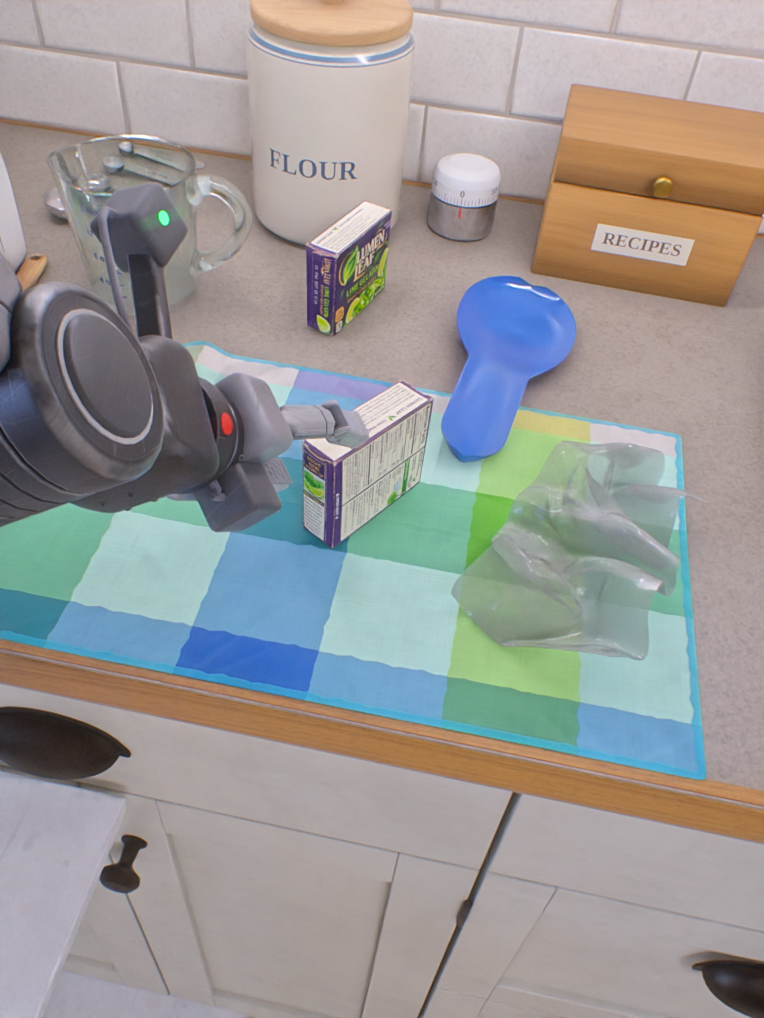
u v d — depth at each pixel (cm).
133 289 32.0
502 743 43.9
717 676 47.7
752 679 47.7
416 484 56.0
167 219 32.1
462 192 75.1
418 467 54.8
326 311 65.7
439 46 76.6
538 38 74.6
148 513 53.1
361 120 67.7
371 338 67.5
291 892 72.5
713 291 73.1
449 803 52.8
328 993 93.9
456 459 58.4
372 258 67.4
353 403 61.8
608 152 66.8
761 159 66.0
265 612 48.6
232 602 48.9
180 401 27.5
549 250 73.8
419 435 52.4
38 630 46.8
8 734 54.5
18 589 48.6
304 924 78.1
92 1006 113.3
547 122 79.7
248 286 71.4
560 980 75.7
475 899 63.6
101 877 65.5
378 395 51.1
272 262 74.2
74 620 47.3
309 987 93.6
